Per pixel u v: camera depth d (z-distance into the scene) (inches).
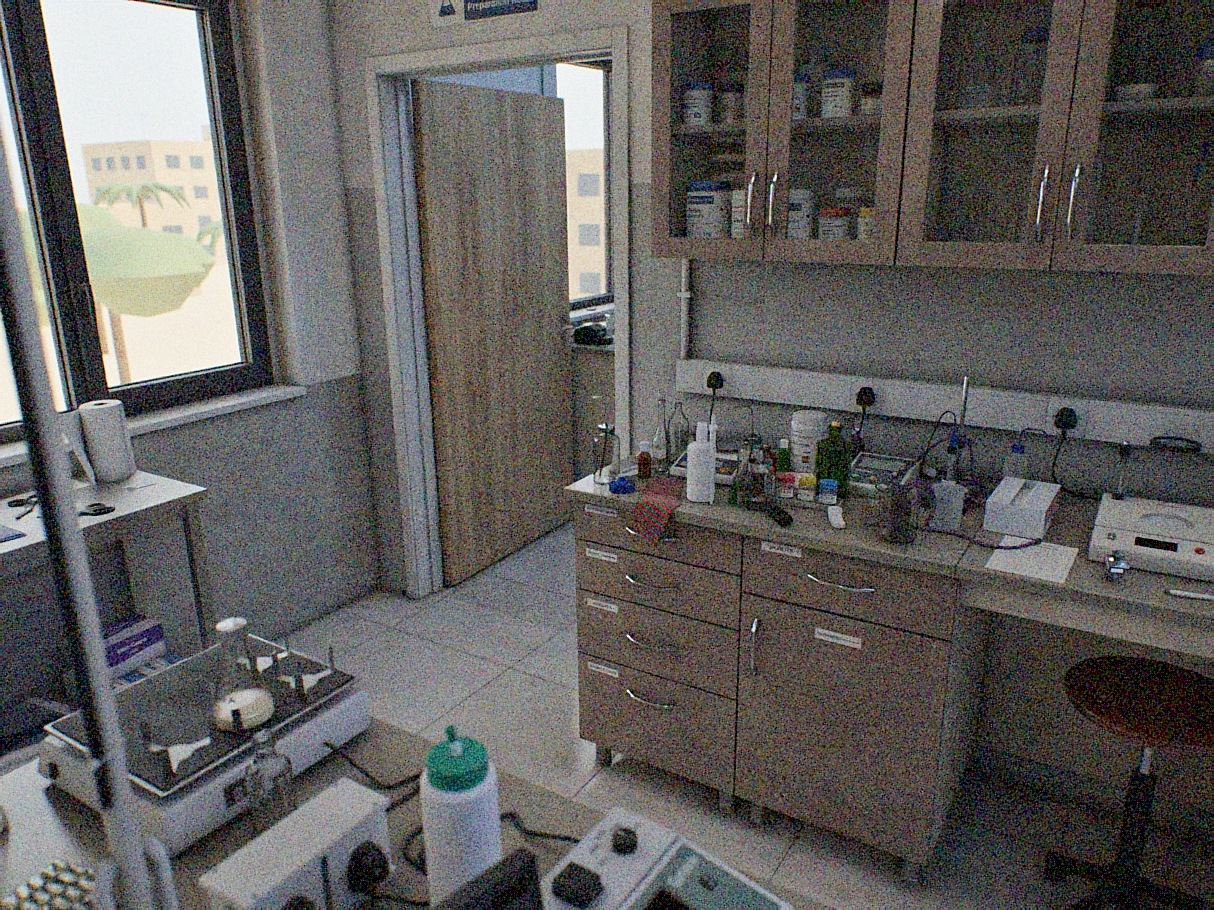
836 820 87.85
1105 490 89.06
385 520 149.12
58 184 104.63
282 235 127.83
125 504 96.63
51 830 47.10
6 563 85.65
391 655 131.38
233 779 46.72
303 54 125.75
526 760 106.75
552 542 172.48
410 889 42.75
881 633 80.33
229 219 125.31
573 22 107.76
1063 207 74.03
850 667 82.85
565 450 178.20
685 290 107.42
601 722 101.62
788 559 83.54
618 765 105.57
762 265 102.52
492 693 121.07
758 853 91.32
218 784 45.97
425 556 149.05
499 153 148.14
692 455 87.68
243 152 125.26
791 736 88.25
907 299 94.78
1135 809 79.45
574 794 100.63
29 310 27.00
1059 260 75.15
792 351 103.15
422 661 129.58
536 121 155.46
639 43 103.88
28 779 51.25
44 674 107.54
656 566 91.98
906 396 95.52
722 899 39.12
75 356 109.89
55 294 107.02
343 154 133.56
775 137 85.47
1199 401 82.91
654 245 95.31
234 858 38.75
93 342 110.64
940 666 78.10
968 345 92.62
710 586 89.00
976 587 75.85
